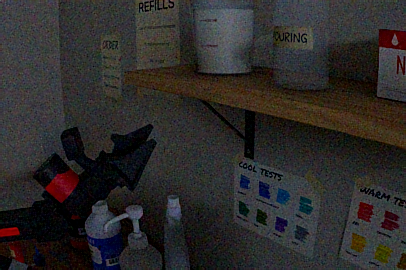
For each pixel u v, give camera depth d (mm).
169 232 826
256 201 733
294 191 650
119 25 1040
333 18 518
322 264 626
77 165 1600
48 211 577
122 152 653
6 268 597
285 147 651
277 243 710
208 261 918
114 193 1309
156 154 1008
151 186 1069
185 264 825
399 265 491
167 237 831
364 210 538
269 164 689
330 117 322
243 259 805
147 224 1147
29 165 1542
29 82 1465
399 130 268
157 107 956
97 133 1321
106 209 854
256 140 704
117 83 1110
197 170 873
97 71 1221
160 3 856
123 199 1255
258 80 480
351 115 304
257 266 771
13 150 1472
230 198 798
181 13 803
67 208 577
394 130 272
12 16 1330
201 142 839
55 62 1531
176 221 811
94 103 1291
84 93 1356
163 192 1021
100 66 1194
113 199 1330
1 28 1308
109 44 1109
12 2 1310
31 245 1003
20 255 890
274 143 669
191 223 942
